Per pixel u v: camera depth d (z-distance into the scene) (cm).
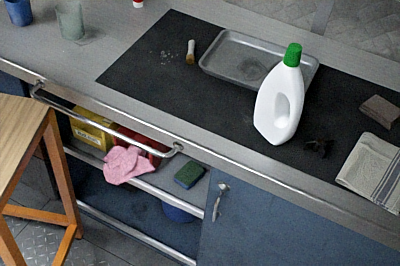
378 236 108.0
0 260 188.8
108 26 149.1
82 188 201.5
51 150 149.2
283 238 132.0
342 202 111.4
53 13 151.7
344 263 126.0
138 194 201.2
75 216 180.8
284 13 153.9
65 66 136.0
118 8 155.5
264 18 156.8
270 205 124.0
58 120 166.5
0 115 131.8
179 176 158.5
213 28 151.1
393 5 134.9
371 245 115.2
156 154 118.7
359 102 133.2
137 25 150.3
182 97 130.3
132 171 158.8
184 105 128.4
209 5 159.7
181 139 119.3
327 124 127.0
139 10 155.5
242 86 134.1
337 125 127.0
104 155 166.3
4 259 131.2
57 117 165.1
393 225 108.2
